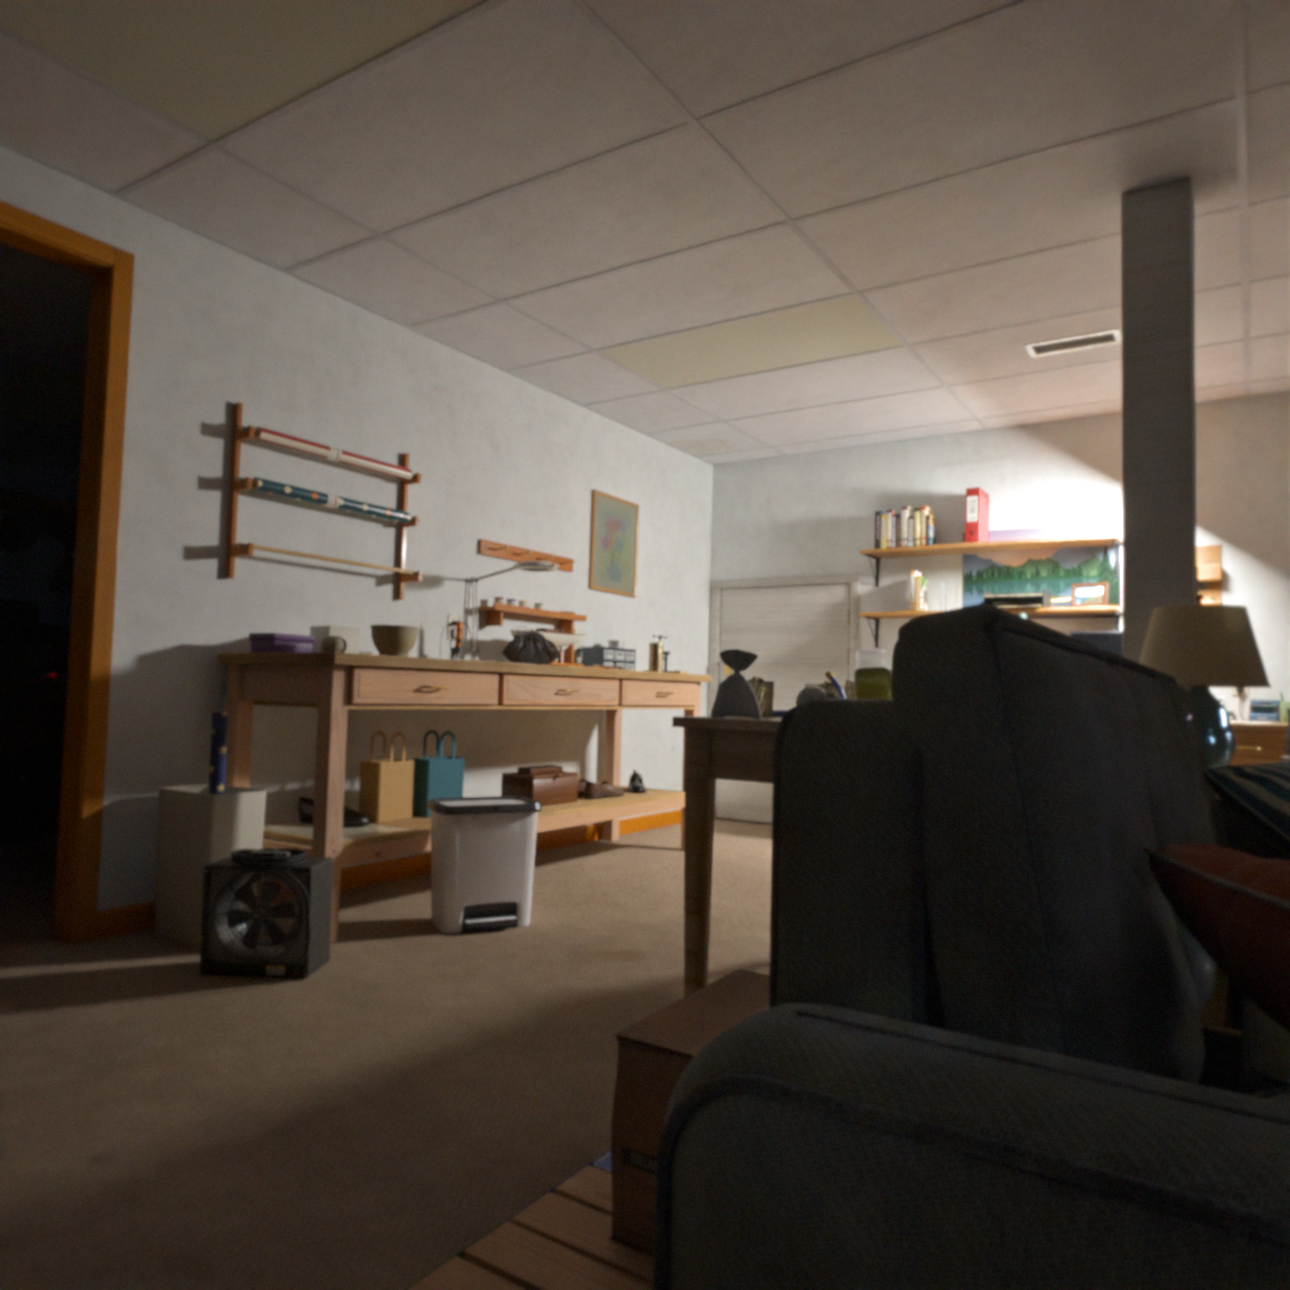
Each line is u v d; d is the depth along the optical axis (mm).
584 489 4996
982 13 2065
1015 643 617
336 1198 1456
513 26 2143
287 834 3098
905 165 2660
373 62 2275
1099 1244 380
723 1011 1423
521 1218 1346
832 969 612
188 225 3118
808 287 3469
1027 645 632
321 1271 1274
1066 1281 380
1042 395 4618
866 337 3934
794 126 2491
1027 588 5057
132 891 2969
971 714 581
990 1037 564
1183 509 2636
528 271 3396
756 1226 457
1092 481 4914
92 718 2859
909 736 603
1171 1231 374
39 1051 1998
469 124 2519
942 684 592
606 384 4620
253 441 3342
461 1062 1997
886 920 595
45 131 2602
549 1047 2094
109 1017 2209
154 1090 1822
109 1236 1341
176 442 3103
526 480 4597
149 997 2355
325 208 2979
